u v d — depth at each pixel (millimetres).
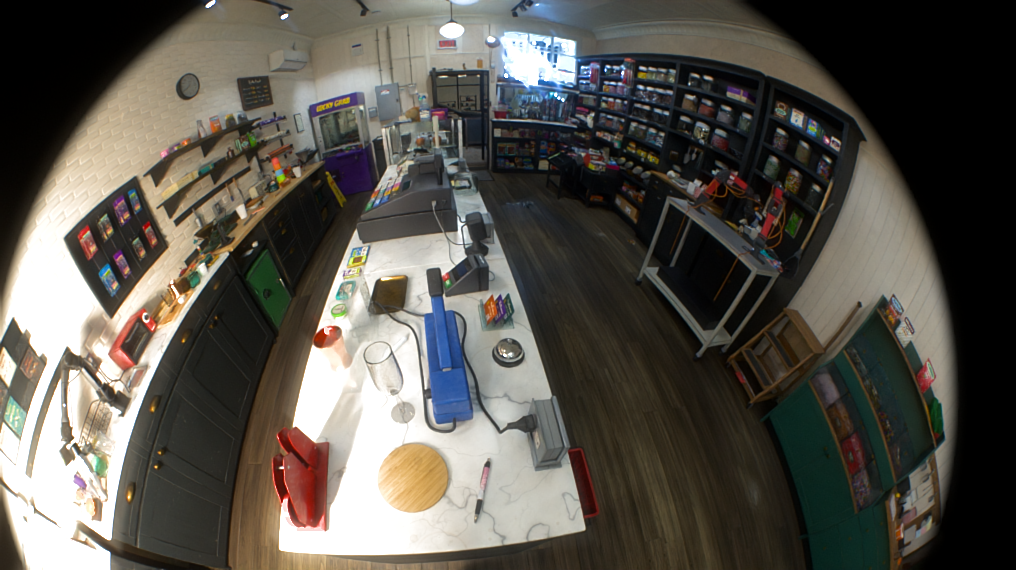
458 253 1055
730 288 1757
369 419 676
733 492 1374
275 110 1823
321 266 2704
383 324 848
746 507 1305
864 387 690
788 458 1318
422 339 809
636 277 2521
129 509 580
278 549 1273
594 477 1506
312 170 2386
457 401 588
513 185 3914
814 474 1050
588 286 2398
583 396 1786
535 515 554
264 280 1922
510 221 3100
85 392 552
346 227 3215
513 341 742
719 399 1752
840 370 909
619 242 2916
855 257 606
